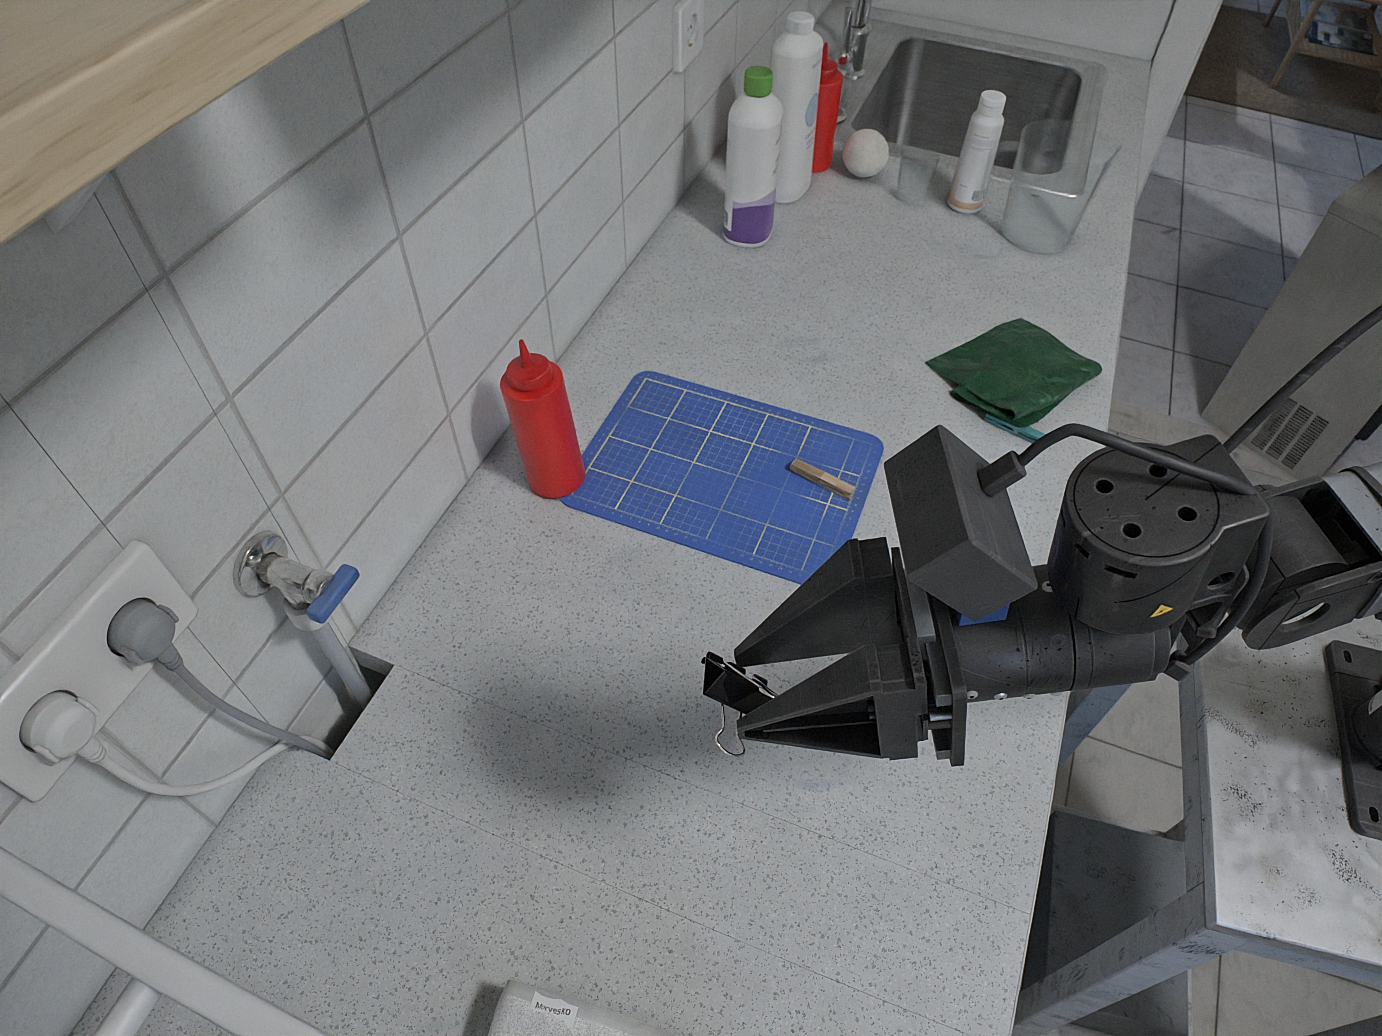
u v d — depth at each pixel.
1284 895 0.659
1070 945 1.176
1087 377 1.011
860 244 1.197
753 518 0.893
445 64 0.671
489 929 0.649
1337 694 0.760
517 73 0.768
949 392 1.016
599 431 0.967
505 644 0.802
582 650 0.800
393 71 0.619
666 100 1.100
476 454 0.921
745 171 1.098
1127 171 1.334
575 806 0.709
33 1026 0.559
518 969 0.632
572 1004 0.572
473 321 0.833
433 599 0.832
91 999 0.606
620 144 1.015
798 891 0.669
